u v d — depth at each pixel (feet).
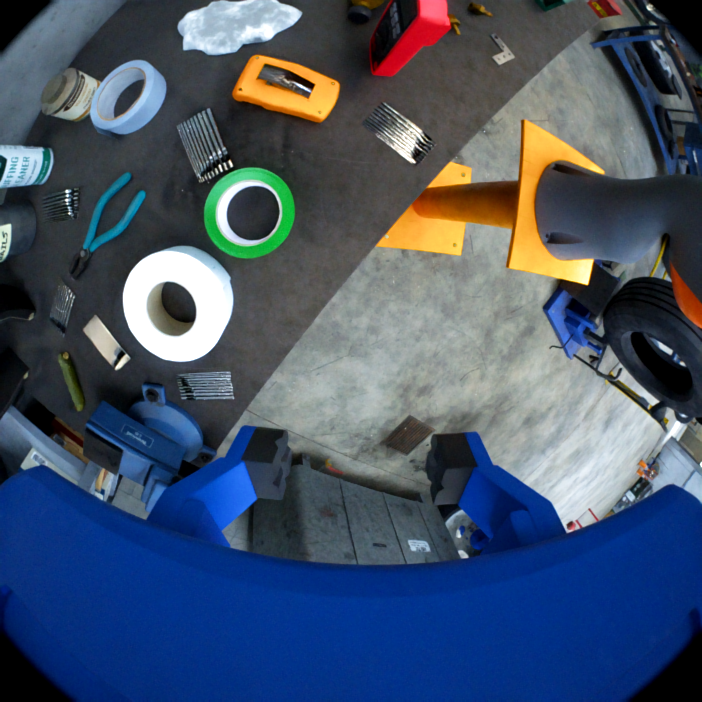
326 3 0.627
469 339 5.128
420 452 6.357
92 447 0.989
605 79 2.613
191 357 1.153
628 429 11.131
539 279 4.846
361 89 0.916
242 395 1.497
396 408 5.531
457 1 0.626
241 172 0.891
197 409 1.483
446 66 0.880
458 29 0.725
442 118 1.025
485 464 0.219
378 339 4.749
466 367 5.426
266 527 4.445
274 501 4.769
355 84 0.900
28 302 0.922
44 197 0.709
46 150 0.561
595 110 3.140
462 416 6.080
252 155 0.985
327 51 0.792
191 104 0.797
